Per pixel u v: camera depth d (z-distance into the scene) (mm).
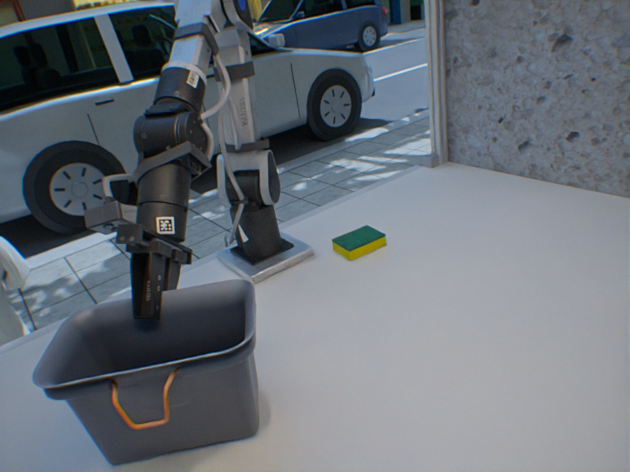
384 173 3709
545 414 489
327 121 4659
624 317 598
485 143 1081
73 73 4608
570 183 956
